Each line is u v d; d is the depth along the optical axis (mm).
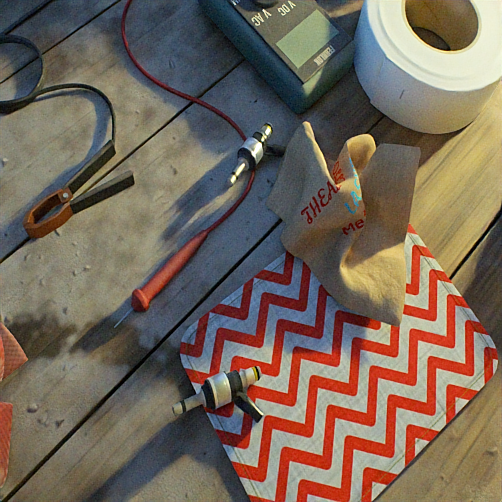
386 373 409
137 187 457
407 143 497
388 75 471
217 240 444
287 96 486
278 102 503
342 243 422
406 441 391
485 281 450
